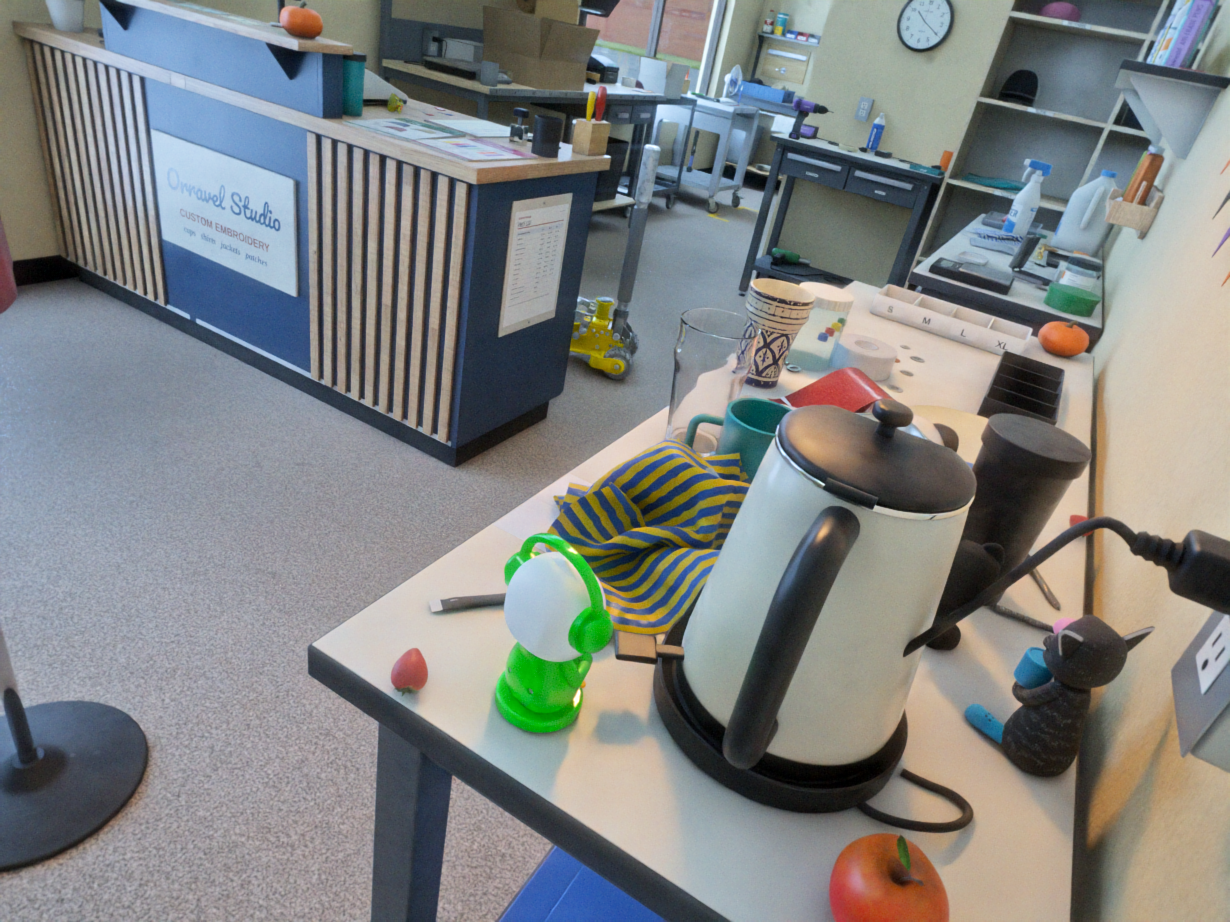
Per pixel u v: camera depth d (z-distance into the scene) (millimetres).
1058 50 3847
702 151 7890
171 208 2630
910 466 440
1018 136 4054
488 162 2032
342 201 2234
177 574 1836
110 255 2916
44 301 2939
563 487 775
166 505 2045
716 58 7485
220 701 1555
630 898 932
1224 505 586
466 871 1348
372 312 2332
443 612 593
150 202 2677
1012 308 1839
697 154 7816
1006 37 3759
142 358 2698
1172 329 1051
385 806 637
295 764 1465
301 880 1285
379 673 531
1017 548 694
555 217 2345
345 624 564
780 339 1048
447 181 2026
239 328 2698
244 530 2015
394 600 594
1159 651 584
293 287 2466
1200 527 615
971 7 3969
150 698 1532
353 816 1397
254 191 2399
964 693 620
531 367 2582
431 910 733
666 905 445
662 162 7231
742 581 479
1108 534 897
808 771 491
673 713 522
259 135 2320
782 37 7641
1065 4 3540
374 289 2294
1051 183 4056
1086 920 502
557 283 2504
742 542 483
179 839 1307
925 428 693
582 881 939
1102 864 516
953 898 462
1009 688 635
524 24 3941
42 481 2038
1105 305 1983
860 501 412
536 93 4033
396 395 2409
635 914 916
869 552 427
